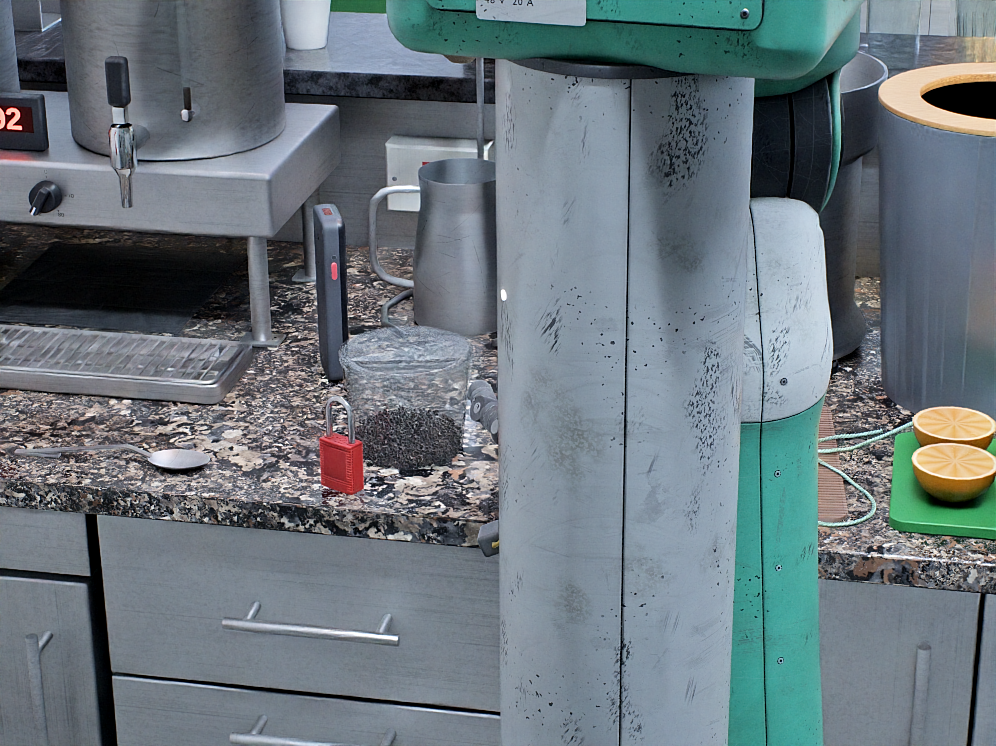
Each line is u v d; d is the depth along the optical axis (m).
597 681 1.041
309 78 2.432
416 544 1.939
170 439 2.051
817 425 1.198
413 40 0.947
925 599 1.854
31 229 2.629
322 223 2.107
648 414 0.985
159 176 2.192
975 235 1.968
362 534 1.917
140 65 2.170
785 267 1.156
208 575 1.999
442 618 1.964
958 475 1.851
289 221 2.572
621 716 1.048
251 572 1.987
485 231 2.254
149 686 2.062
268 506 1.926
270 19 2.230
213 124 2.206
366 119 2.501
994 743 1.895
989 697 1.878
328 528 1.922
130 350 2.205
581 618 1.030
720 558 1.042
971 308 2.002
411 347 2.261
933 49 2.489
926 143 1.962
